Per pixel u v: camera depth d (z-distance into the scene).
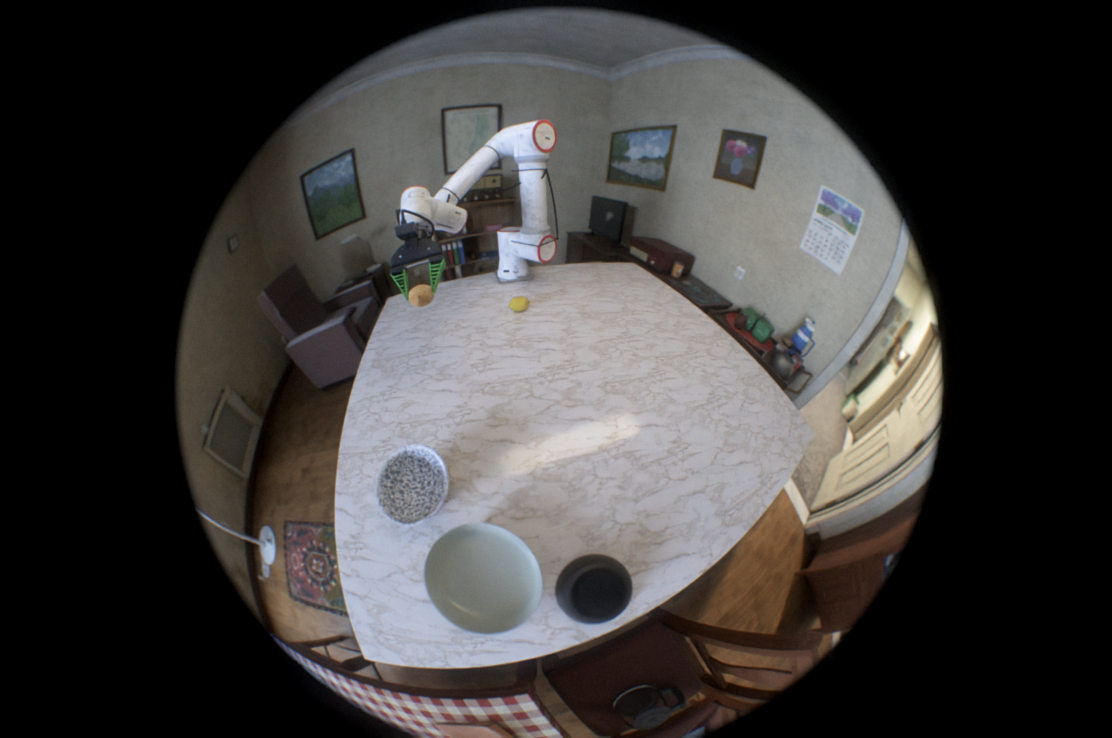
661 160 1.170
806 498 0.922
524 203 0.594
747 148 0.532
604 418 0.480
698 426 0.474
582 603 0.221
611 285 0.929
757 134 0.394
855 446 0.776
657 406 0.508
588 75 0.781
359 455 0.367
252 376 0.816
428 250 0.379
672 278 1.315
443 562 0.263
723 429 0.469
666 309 0.830
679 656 0.271
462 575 0.257
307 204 0.797
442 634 0.179
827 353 0.670
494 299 0.791
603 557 0.281
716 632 0.215
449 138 1.116
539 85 0.854
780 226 0.682
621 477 0.394
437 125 0.950
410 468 0.356
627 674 0.252
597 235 2.279
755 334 0.953
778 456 0.411
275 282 0.651
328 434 1.100
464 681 0.340
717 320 1.006
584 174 1.878
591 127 1.388
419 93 0.547
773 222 0.710
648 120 0.978
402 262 0.367
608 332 0.686
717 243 1.163
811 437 0.444
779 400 0.544
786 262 0.756
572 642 0.196
